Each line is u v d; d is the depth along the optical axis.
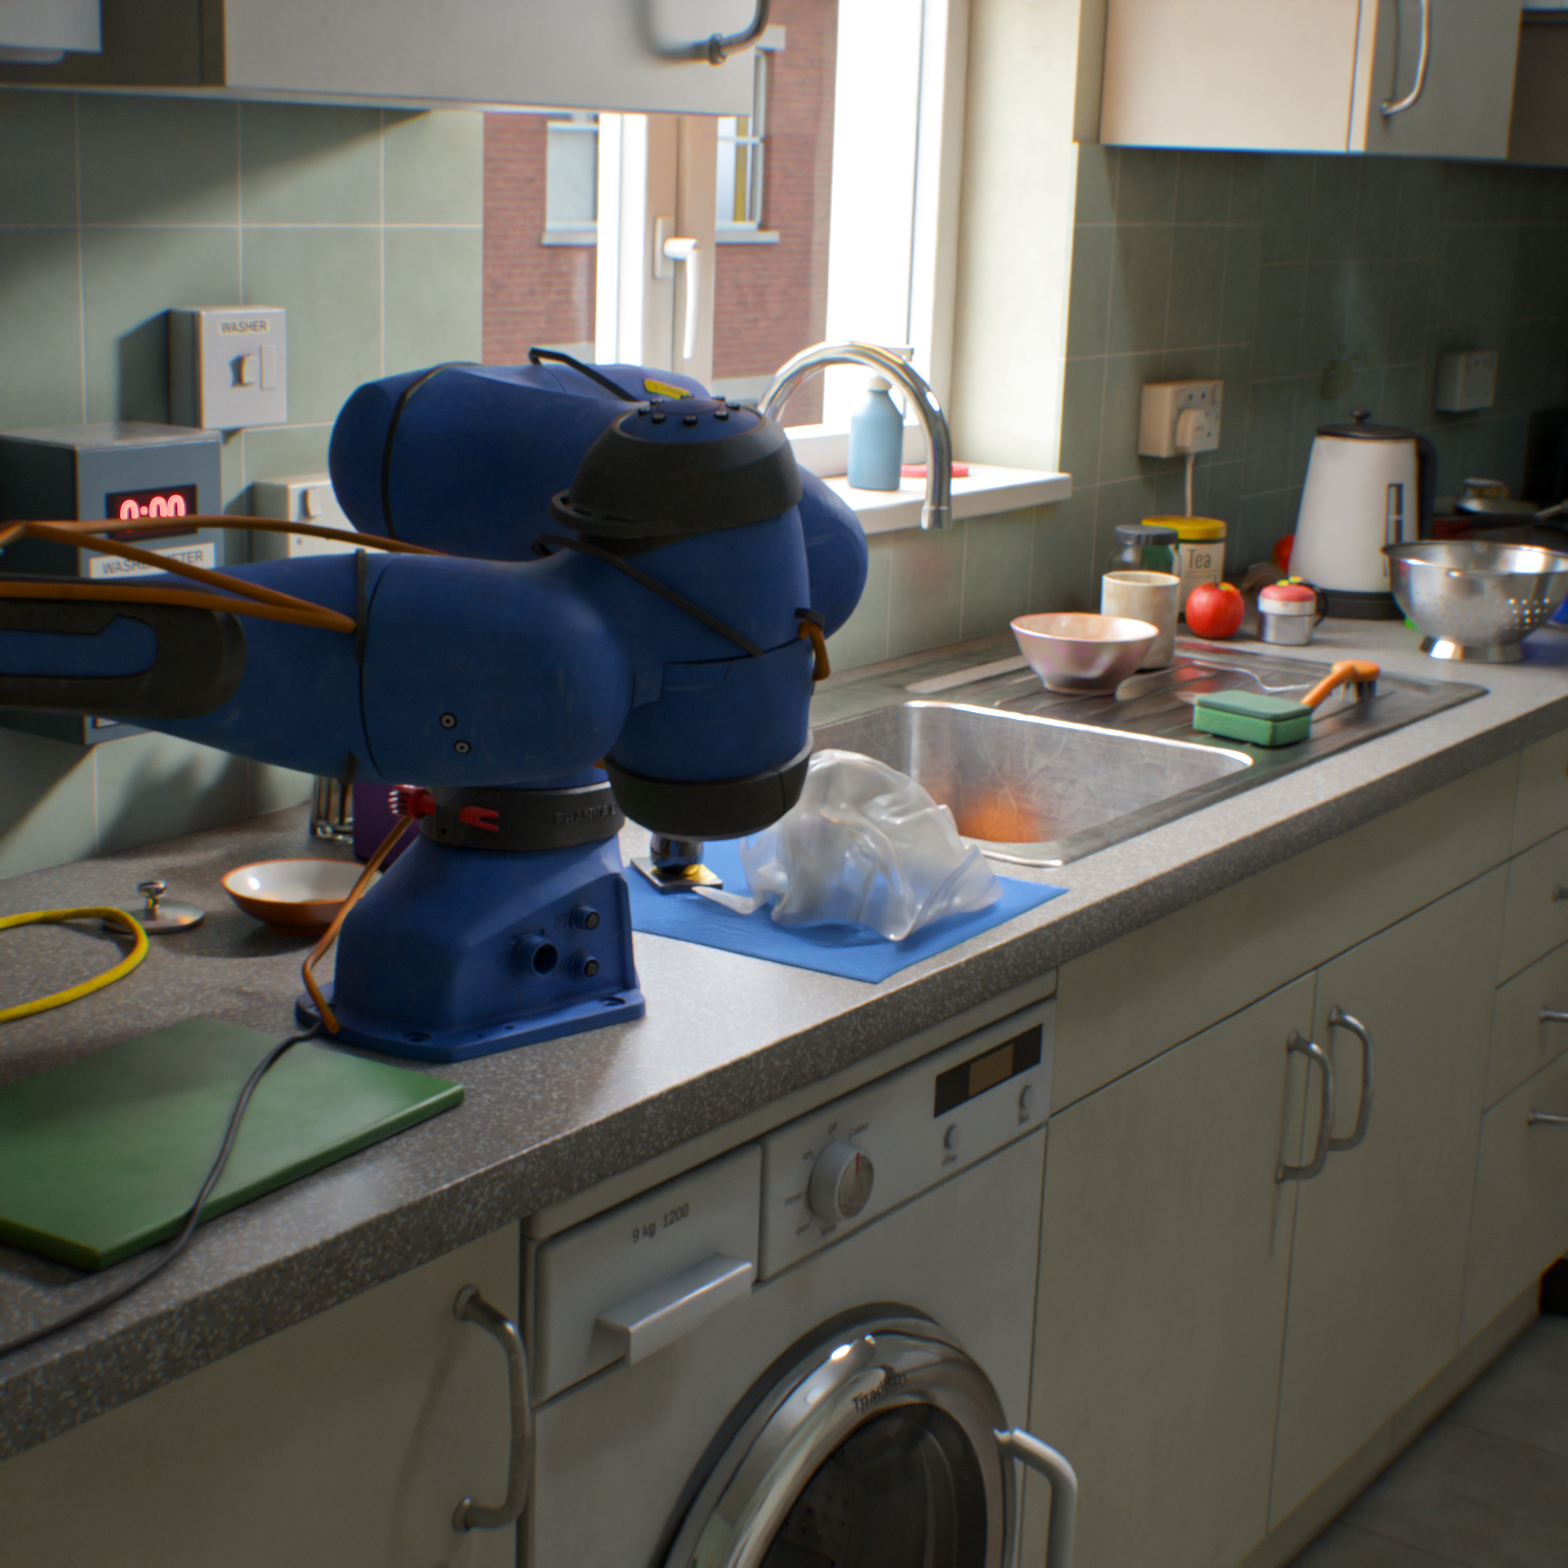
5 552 1.766
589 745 1.192
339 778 1.225
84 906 1.774
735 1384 1.652
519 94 1.671
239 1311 1.211
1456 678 2.764
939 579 2.813
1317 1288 2.499
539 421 1.452
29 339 1.771
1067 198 2.920
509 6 1.649
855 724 2.460
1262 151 3.128
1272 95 2.822
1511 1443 3.022
